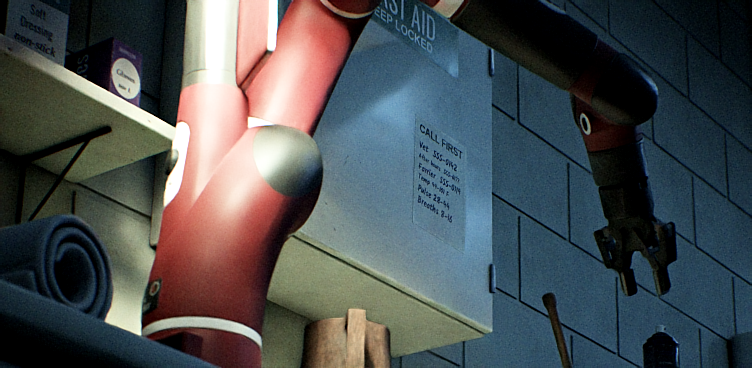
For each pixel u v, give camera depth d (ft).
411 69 9.604
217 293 6.241
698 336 13.677
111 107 7.545
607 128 8.047
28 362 5.418
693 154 14.236
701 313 13.775
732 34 15.423
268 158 6.481
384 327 6.993
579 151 12.604
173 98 8.841
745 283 14.631
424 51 9.748
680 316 13.454
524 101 12.073
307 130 7.482
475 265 9.758
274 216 6.424
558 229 12.122
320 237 8.614
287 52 7.578
